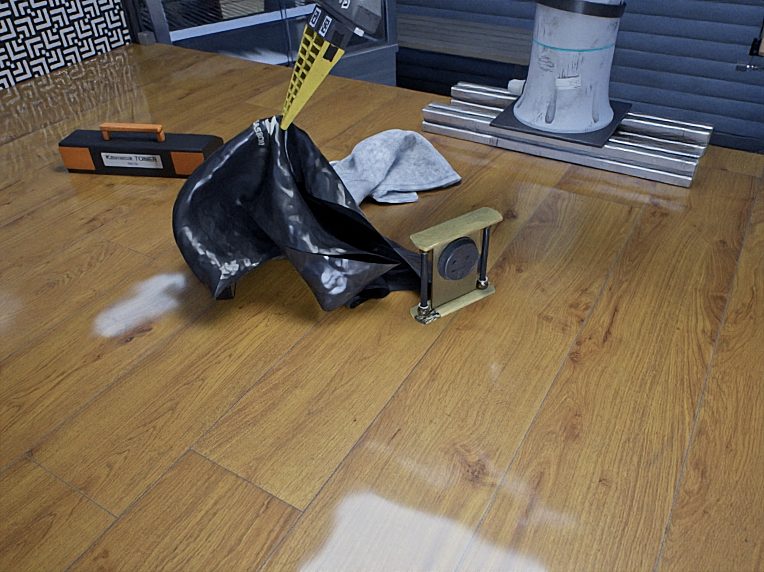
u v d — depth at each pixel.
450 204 0.903
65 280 0.786
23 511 0.527
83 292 0.765
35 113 1.230
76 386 0.640
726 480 0.529
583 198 0.904
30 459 0.570
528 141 1.017
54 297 0.759
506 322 0.697
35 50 1.382
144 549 0.497
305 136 0.680
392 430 0.582
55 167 1.039
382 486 0.535
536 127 0.988
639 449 0.557
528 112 0.998
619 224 0.847
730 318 0.690
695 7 2.611
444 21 3.014
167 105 1.240
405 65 3.479
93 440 0.584
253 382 0.637
